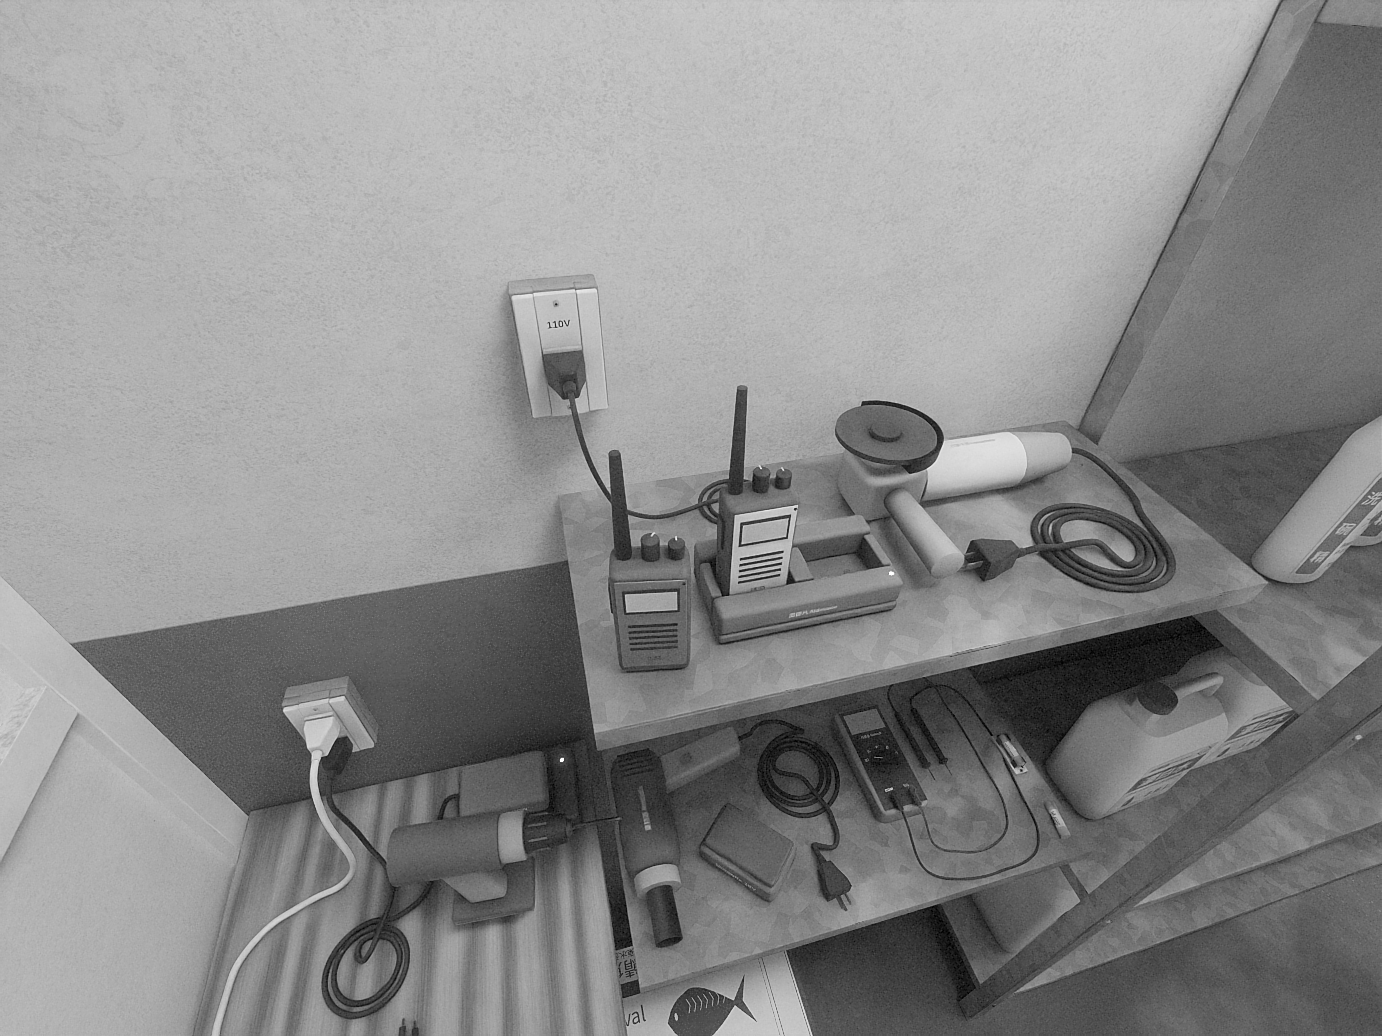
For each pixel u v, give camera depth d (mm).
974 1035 1372
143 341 504
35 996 588
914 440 624
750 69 487
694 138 509
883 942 1505
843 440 623
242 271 490
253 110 430
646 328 604
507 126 472
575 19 441
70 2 375
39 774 610
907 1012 1403
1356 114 641
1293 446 939
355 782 963
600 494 706
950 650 550
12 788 579
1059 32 523
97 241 455
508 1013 756
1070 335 739
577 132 486
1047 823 930
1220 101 597
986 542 613
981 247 636
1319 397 936
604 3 440
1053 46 529
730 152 522
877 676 540
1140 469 892
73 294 472
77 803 674
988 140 568
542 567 771
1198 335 790
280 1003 760
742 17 464
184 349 516
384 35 422
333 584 709
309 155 454
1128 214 653
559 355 548
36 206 433
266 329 522
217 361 528
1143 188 637
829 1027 1382
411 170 475
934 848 903
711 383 661
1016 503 700
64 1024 612
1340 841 1537
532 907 782
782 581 555
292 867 876
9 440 527
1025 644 569
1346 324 846
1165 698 898
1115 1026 1384
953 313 679
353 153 460
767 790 961
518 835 693
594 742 1055
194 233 467
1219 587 607
